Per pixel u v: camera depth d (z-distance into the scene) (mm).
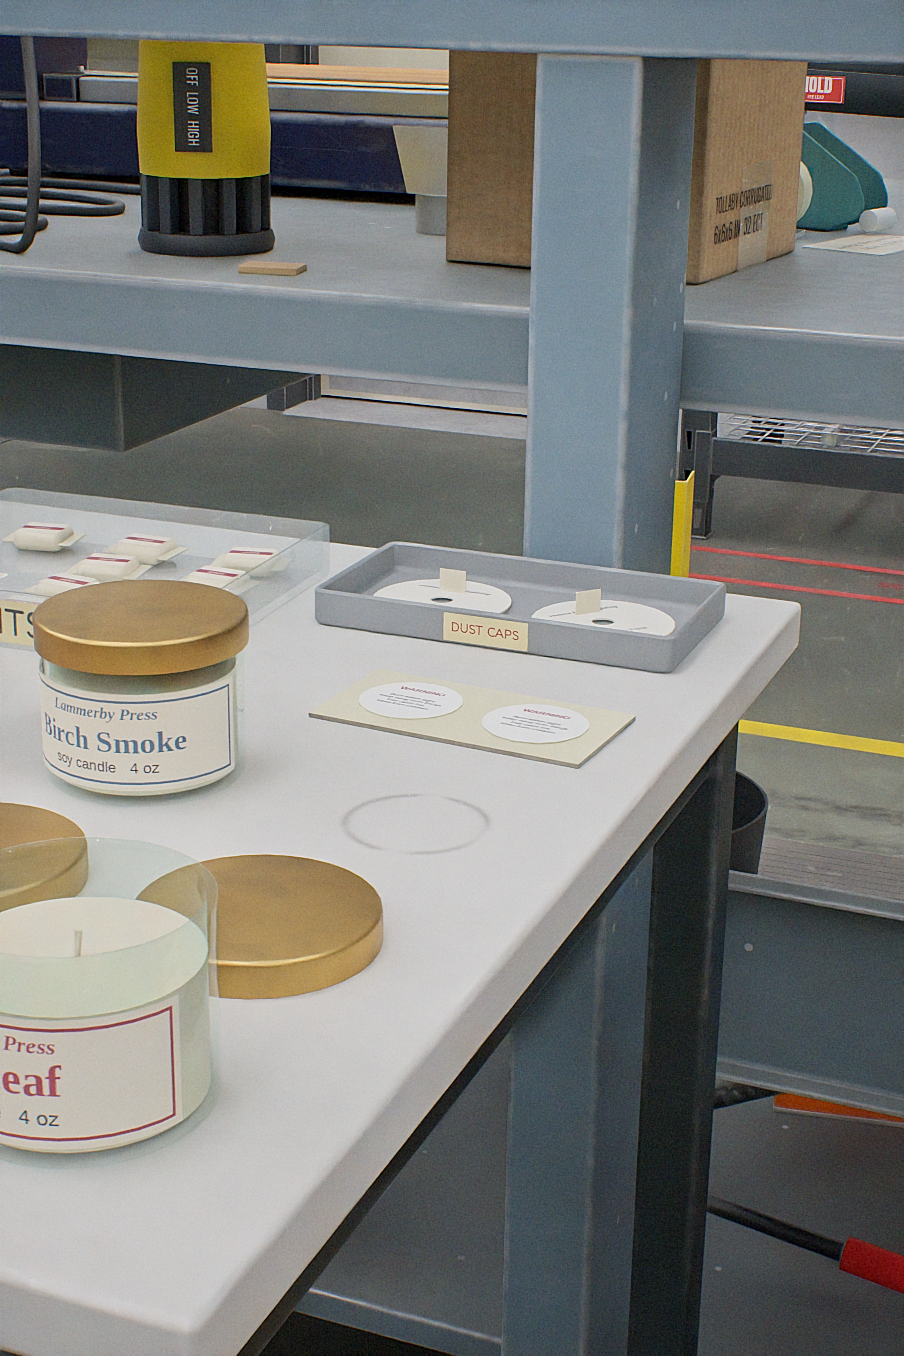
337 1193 495
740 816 1683
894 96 3600
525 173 1160
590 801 699
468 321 1068
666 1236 991
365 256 1221
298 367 1114
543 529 983
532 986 705
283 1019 554
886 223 1341
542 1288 1122
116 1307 438
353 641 857
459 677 816
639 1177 987
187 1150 493
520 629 840
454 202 1187
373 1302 1339
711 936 934
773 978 1141
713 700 796
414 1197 1453
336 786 709
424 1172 1482
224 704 691
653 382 983
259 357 1121
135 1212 469
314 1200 482
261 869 618
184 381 1523
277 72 1609
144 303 1138
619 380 945
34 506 1055
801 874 2526
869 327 1012
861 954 1116
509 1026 687
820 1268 1381
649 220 940
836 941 1120
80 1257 453
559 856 656
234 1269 450
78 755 685
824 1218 1435
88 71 1574
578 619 873
